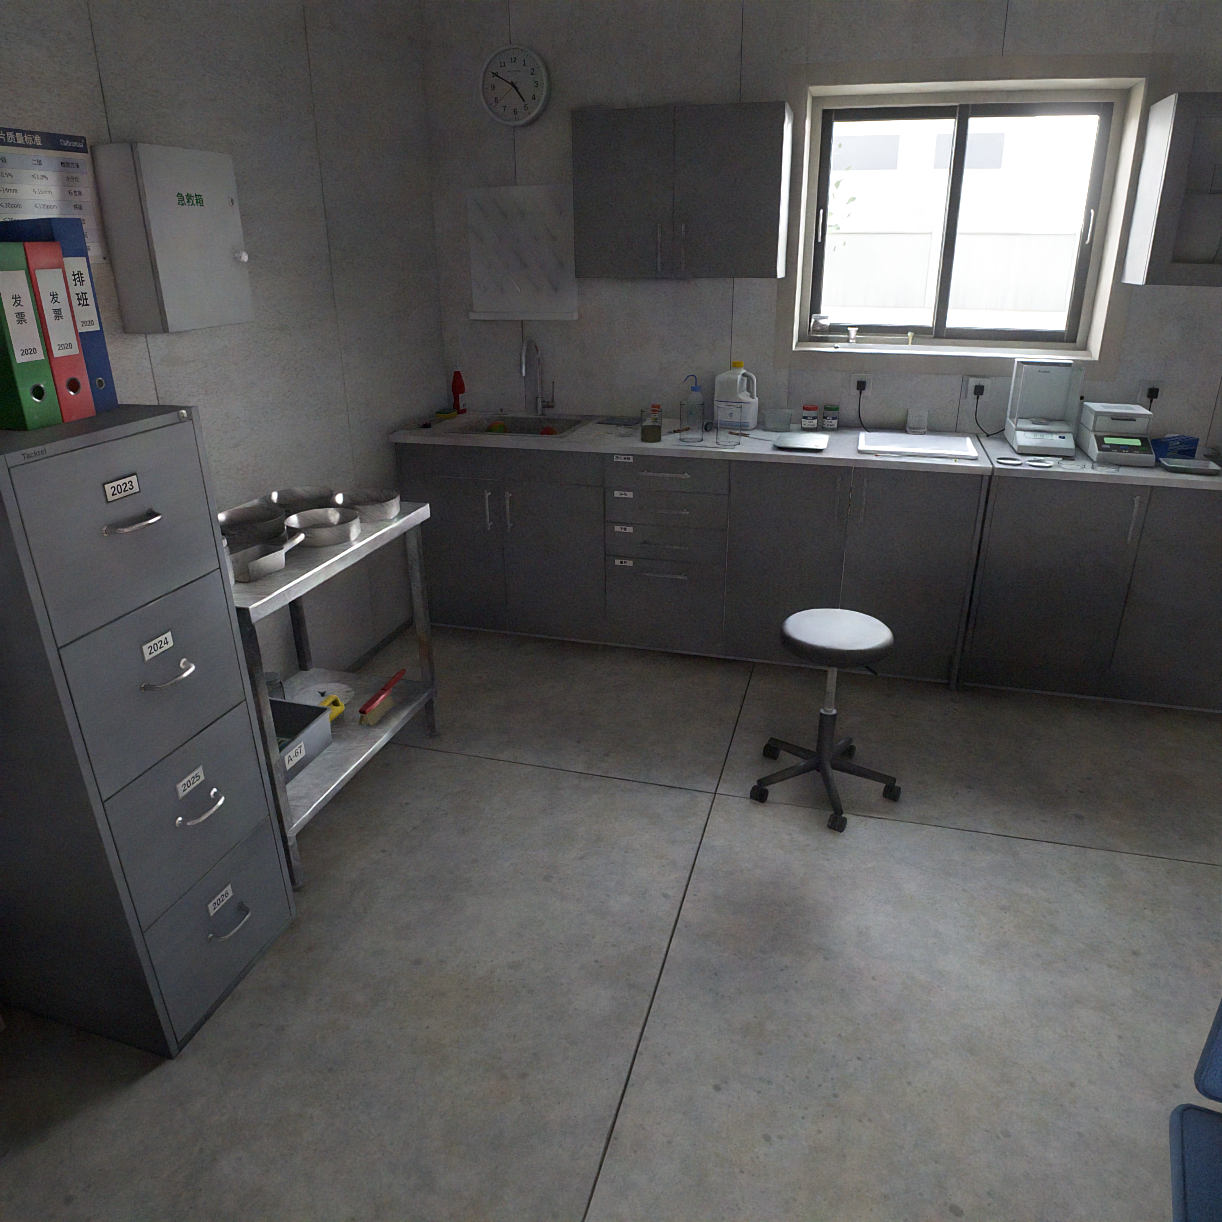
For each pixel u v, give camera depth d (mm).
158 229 2125
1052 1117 1659
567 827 2565
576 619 3750
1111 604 3038
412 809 2654
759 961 2066
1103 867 2353
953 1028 1869
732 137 3042
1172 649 3035
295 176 2842
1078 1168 1559
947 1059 1795
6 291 1421
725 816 2607
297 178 2853
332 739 2658
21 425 1493
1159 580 2961
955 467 2977
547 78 3395
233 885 1957
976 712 3169
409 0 3378
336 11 2939
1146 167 2906
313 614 3218
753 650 3572
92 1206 1504
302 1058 1815
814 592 3335
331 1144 1631
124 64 2130
